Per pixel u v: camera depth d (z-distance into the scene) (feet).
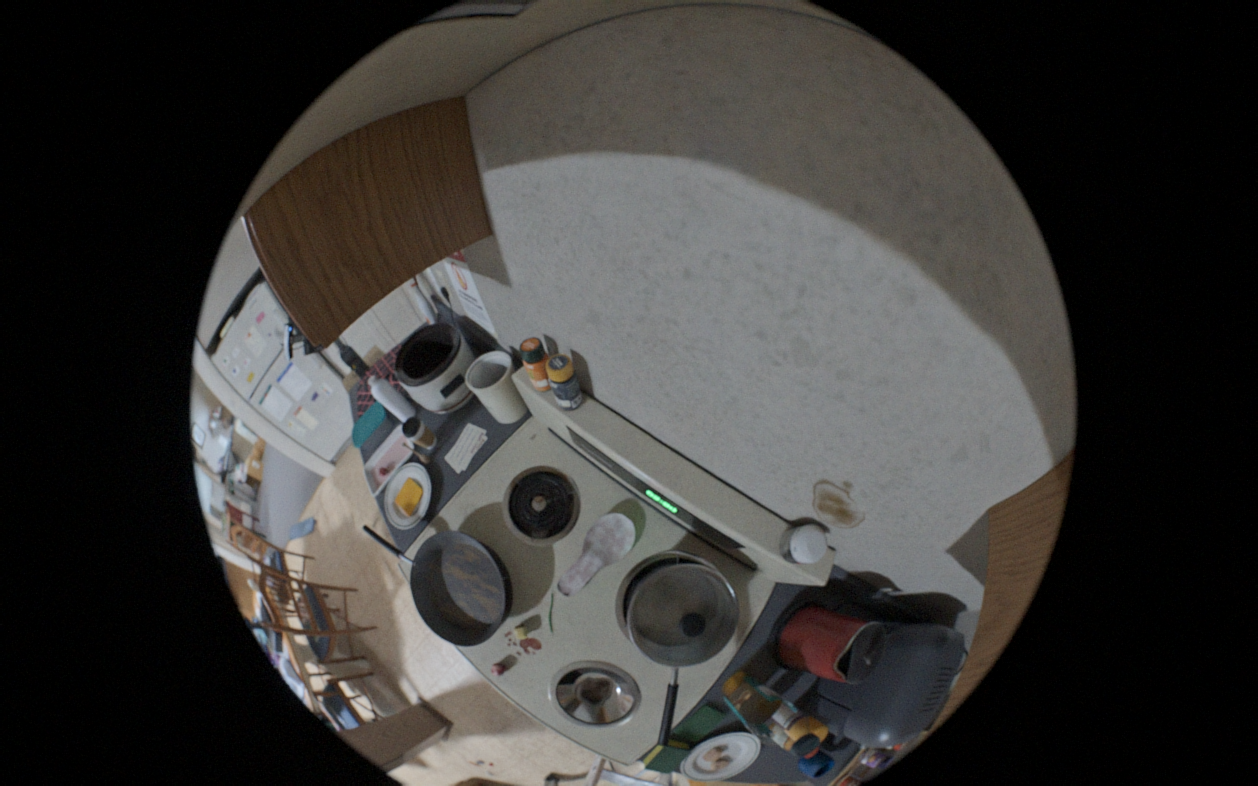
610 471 1.637
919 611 0.703
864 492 0.660
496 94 0.313
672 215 0.494
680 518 1.440
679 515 1.398
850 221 0.268
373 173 0.298
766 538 1.082
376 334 4.325
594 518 1.641
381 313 4.214
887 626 0.680
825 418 0.616
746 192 0.358
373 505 3.780
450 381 1.796
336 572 2.447
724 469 1.202
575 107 0.332
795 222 0.345
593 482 1.790
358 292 0.538
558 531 1.759
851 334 0.419
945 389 0.287
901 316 0.305
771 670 0.957
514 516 1.631
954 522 0.359
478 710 1.730
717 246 0.493
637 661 1.077
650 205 0.501
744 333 0.624
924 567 0.555
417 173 0.451
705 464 1.290
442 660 2.248
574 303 0.995
